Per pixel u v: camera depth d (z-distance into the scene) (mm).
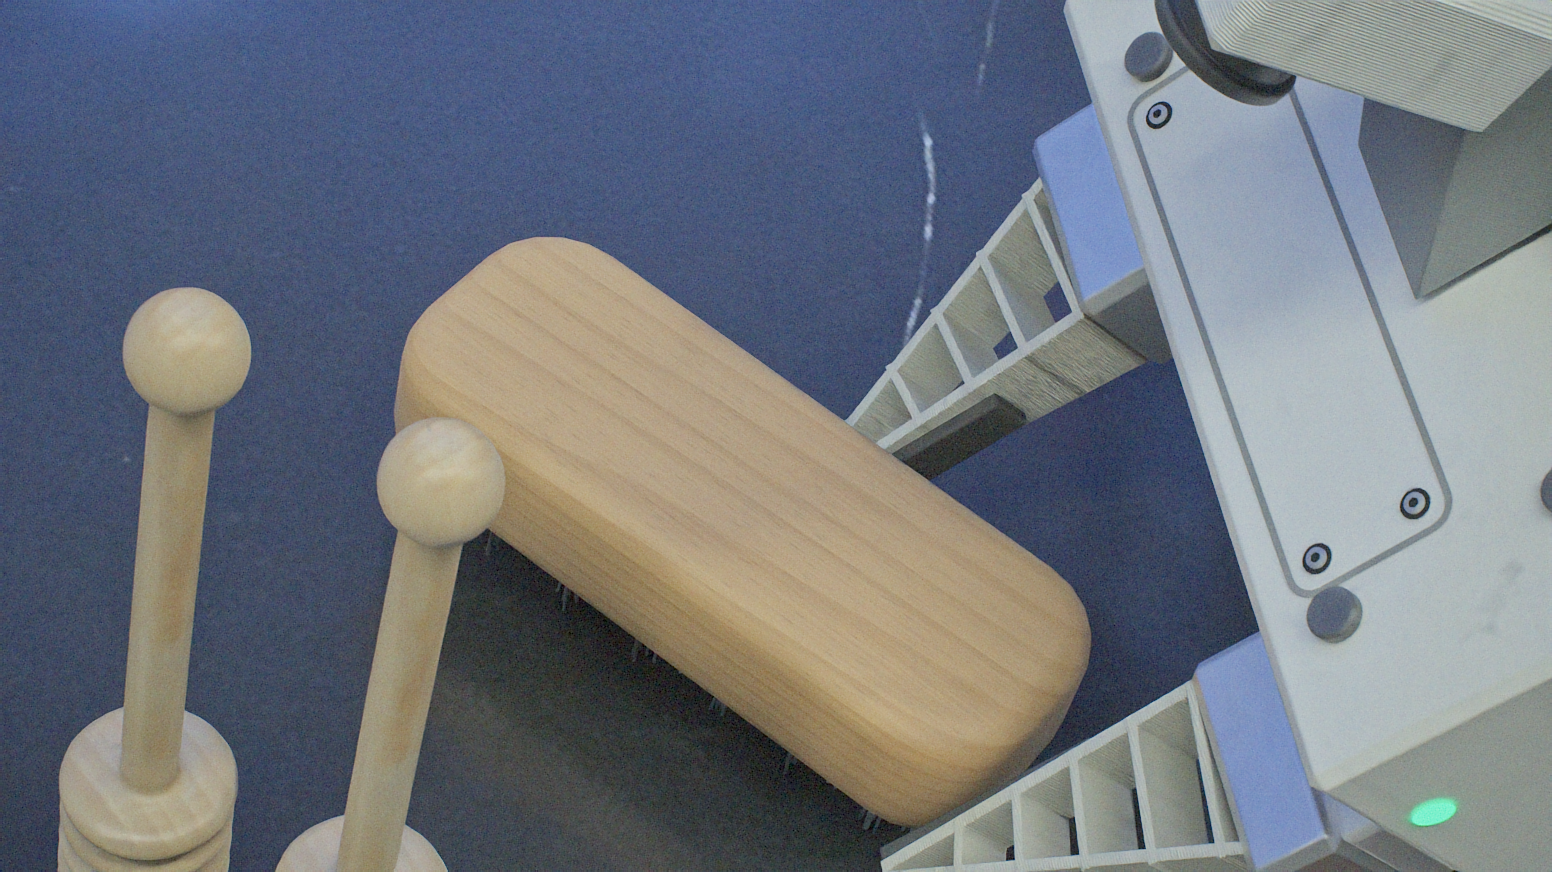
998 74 518
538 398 419
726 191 493
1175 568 466
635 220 486
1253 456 370
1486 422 354
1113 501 471
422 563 327
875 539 416
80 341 455
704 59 509
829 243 491
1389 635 352
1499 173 343
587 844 422
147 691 368
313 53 495
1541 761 355
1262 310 377
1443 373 359
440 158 487
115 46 488
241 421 452
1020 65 520
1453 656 346
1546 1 318
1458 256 356
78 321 457
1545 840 372
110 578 433
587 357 425
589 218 485
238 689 426
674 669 440
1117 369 429
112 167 474
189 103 484
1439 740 347
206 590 434
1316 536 362
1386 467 359
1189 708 391
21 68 482
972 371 429
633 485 414
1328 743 351
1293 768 374
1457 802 360
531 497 416
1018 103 515
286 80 490
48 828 409
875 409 439
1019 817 399
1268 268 378
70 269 462
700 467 417
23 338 453
